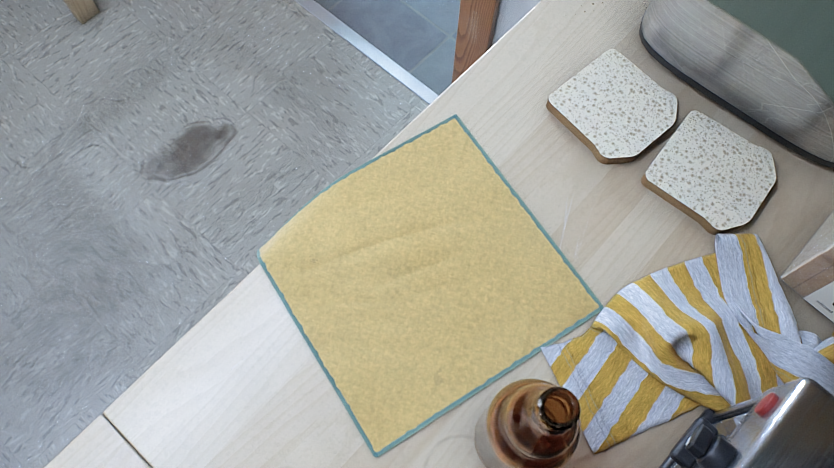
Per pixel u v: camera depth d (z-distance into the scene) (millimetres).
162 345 1517
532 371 594
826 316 607
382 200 651
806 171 672
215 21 1853
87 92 1762
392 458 565
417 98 1770
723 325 593
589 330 605
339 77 1790
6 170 1674
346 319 607
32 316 1537
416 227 641
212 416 575
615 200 657
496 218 646
